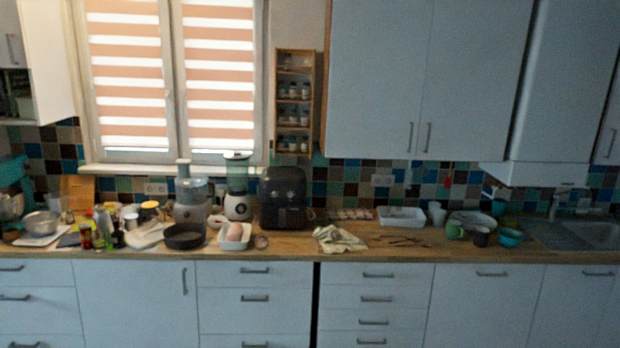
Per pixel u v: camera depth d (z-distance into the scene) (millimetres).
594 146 2205
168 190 2492
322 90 2300
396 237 2222
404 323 2177
